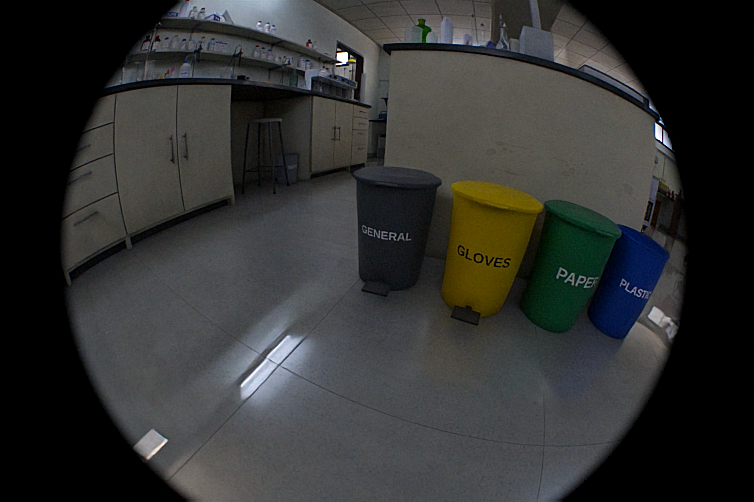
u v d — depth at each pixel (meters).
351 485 0.276
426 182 0.649
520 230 0.554
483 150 0.790
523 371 0.496
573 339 0.572
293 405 0.415
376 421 0.401
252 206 1.576
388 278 0.779
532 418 0.372
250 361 0.499
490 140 0.766
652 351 0.418
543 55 0.567
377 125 4.801
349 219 1.403
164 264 0.825
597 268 0.488
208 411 0.354
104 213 0.700
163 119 0.891
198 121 1.116
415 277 0.821
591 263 0.486
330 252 1.027
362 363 0.535
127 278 0.687
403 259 0.749
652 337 0.477
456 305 0.680
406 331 0.639
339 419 0.399
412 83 0.786
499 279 0.622
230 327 0.587
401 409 0.427
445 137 0.827
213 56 1.367
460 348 0.582
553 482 0.215
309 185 2.199
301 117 2.146
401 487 0.275
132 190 0.844
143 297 0.615
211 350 0.502
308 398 0.436
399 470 0.306
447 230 0.962
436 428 0.385
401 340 0.608
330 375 0.497
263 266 0.890
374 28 3.212
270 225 1.269
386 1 2.216
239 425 0.347
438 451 0.338
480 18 2.267
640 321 0.579
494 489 0.246
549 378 0.462
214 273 0.813
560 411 0.368
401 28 3.140
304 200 1.730
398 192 0.648
